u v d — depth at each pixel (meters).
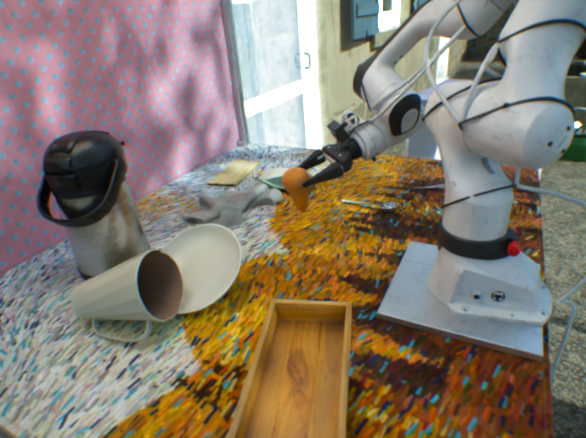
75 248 0.877
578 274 1.970
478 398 0.580
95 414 0.605
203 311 0.805
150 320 0.721
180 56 1.406
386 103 0.864
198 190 1.377
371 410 0.578
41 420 0.601
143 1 1.230
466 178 0.657
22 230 1.016
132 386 0.649
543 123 0.511
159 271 0.811
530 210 1.069
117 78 1.194
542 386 0.587
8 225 0.983
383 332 0.715
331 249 0.975
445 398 0.585
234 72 1.663
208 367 0.674
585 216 2.469
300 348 0.682
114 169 0.831
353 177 1.372
